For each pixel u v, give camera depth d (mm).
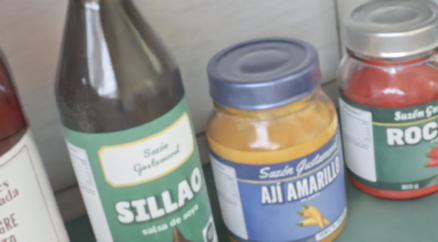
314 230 395
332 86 546
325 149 381
